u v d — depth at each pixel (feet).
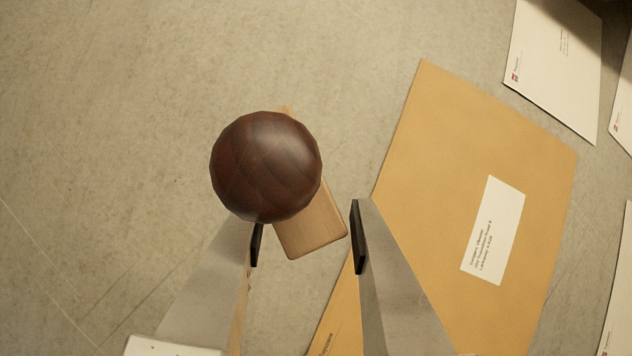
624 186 1.205
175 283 0.889
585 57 1.274
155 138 0.943
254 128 0.284
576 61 1.256
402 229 1.000
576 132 1.194
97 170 0.900
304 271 0.950
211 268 0.321
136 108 0.947
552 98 1.187
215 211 0.938
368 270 0.359
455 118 1.088
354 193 1.007
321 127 1.024
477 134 1.092
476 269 1.017
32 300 0.802
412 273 0.344
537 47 1.221
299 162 0.280
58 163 0.881
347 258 0.966
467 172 1.063
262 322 0.909
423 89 1.091
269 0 1.068
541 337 1.030
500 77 1.165
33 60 0.911
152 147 0.937
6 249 0.810
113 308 0.847
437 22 1.158
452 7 1.184
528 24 1.236
